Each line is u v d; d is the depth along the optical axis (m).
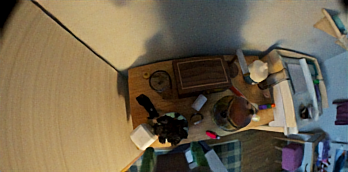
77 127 0.240
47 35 0.114
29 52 0.078
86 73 0.299
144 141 0.432
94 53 0.359
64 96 0.201
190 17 0.303
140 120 0.534
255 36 0.406
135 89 0.548
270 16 0.257
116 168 0.391
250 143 1.365
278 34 0.357
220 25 0.349
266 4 0.206
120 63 0.509
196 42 0.462
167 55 0.543
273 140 1.367
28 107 0.091
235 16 0.293
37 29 0.079
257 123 0.536
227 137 1.373
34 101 0.107
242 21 0.316
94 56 0.341
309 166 0.641
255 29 0.354
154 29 0.338
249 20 0.304
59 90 0.183
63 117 0.193
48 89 0.147
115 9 0.205
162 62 0.563
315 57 0.512
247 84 0.556
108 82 0.452
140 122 0.533
